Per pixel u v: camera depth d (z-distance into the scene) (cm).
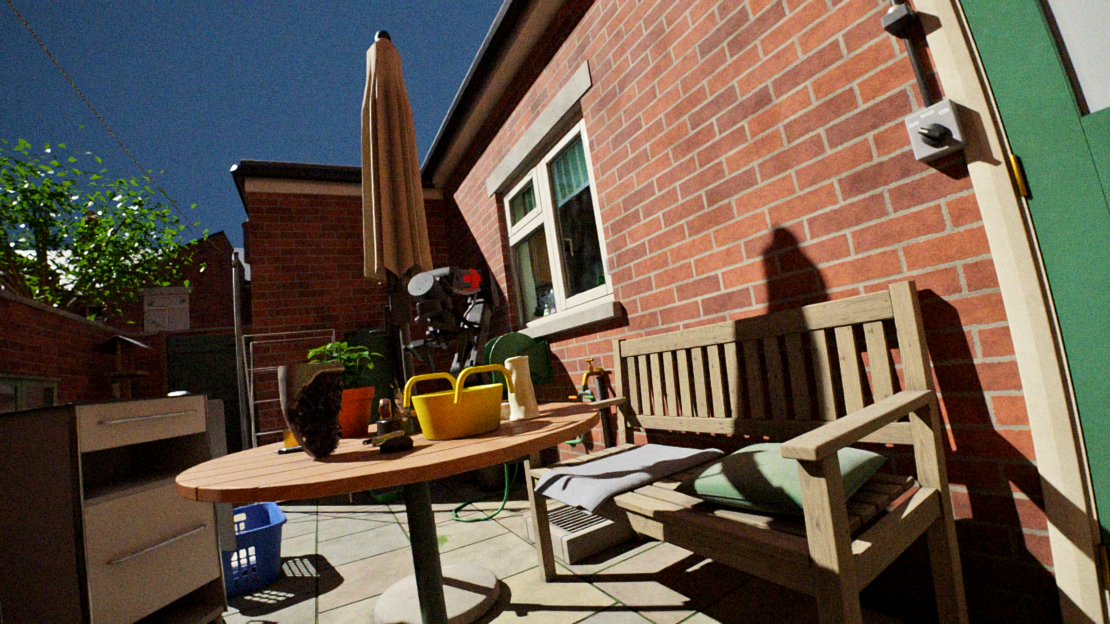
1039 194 76.7
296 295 353.6
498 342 248.2
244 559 187.6
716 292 151.0
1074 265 73.0
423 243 164.9
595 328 216.9
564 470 148.6
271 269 347.2
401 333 158.5
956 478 91.6
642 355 178.5
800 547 70.2
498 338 267.3
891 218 101.2
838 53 108.1
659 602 131.4
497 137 306.9
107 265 653.0
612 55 190.3
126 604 107.8
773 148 127.7
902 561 101.7
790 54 119.7
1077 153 71.3
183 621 127.2
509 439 57.6
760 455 97.7
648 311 182.4
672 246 167.9
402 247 156.2
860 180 106.8
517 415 76.6
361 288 380.9
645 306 183.8
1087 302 71.7
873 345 101.5
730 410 148.5
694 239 158.0
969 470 89.4
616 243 198.0
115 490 114.6
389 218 156.2
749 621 113.9
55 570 101.3
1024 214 79.0
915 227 96.8
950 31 85.4
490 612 139.1
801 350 118.6
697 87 150.7
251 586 170.7
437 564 76.8
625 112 185.8
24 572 102.7
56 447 104.9
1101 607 69.6
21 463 106.2
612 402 182.3
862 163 106.0
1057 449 75.2
